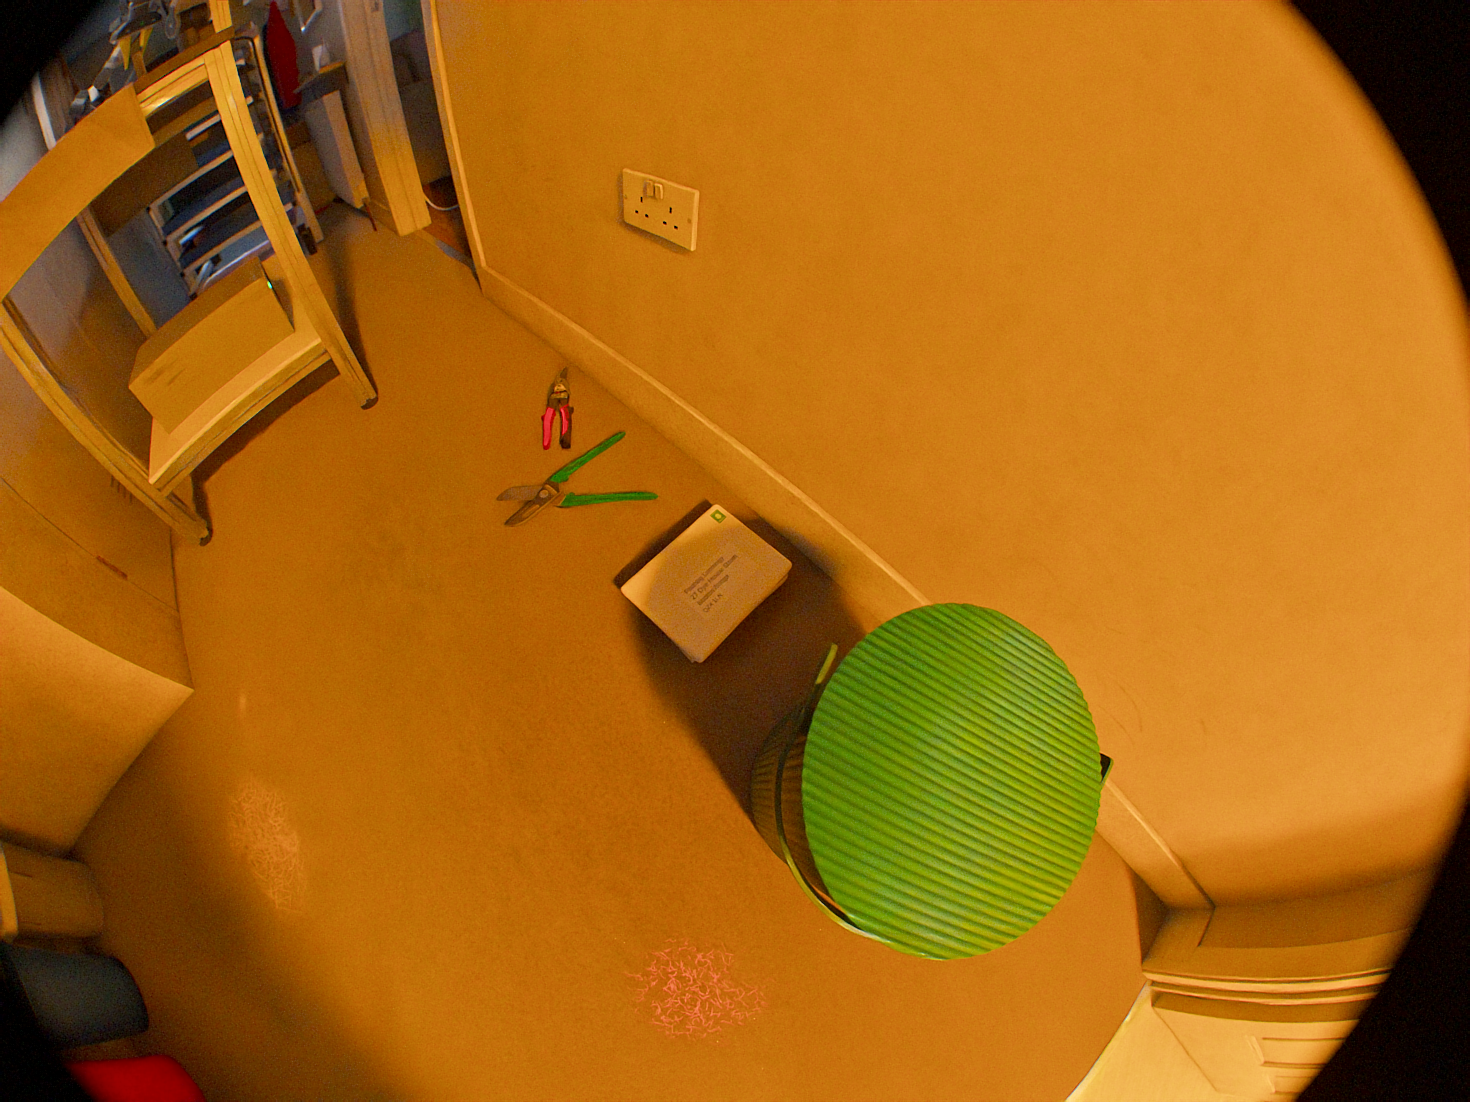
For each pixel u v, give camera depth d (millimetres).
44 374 223
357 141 1159
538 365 1003
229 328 594
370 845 516
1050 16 113
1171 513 286
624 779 607
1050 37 128
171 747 509
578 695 661
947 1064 373
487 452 871
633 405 916
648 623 722
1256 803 263
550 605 727
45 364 219
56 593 278
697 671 690
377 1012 379
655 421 892
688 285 599
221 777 512
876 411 510
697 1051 412
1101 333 263
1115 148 159
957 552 541
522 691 658
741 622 731
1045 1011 396
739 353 620
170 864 395
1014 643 374
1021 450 392
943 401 432
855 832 297
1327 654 162
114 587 446
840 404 546
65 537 330
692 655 663
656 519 814
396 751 593
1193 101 84
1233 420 199
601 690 667
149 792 449
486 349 1032
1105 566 375
